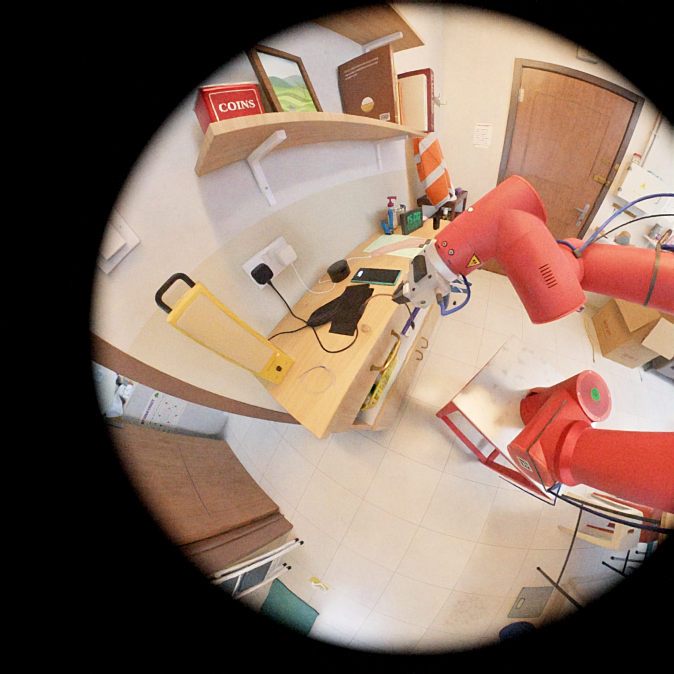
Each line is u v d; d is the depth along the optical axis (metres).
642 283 0.087
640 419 0.670
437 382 1.151
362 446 0.900
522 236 0.141
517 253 0.151
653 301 0.082
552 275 0.135
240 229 0.225
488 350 1.277
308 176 0.313
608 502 0.345
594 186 0.656
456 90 0.533
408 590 0.305
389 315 0.401
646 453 0.053
